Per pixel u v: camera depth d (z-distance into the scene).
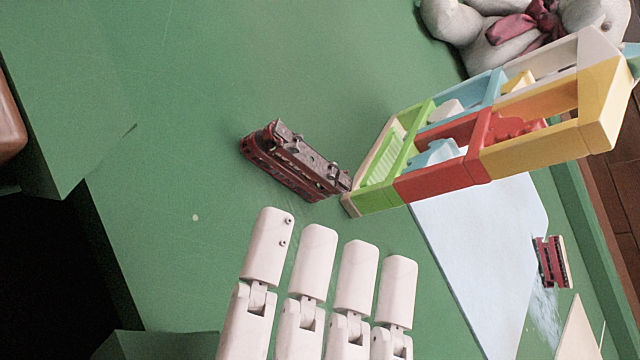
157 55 0.257
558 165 0.818
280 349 0.148
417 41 0.536
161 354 0.175
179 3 0.279
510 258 0.563
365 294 0.169
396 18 0.509
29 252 0.331
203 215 0.251
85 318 0.348
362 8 0.455
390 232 0.386
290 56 0.347
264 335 0.144
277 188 0.300
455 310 0.434
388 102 0.444
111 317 0.362
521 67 0.347
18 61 0.164
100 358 0.182
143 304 0.214
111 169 0.219
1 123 0.155
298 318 0.153
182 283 0.231
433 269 0.423
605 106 0.230
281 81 0.332
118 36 0.241
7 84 0.162
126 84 0.237
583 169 0.863
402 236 0.399
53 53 0.174
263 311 0.150
